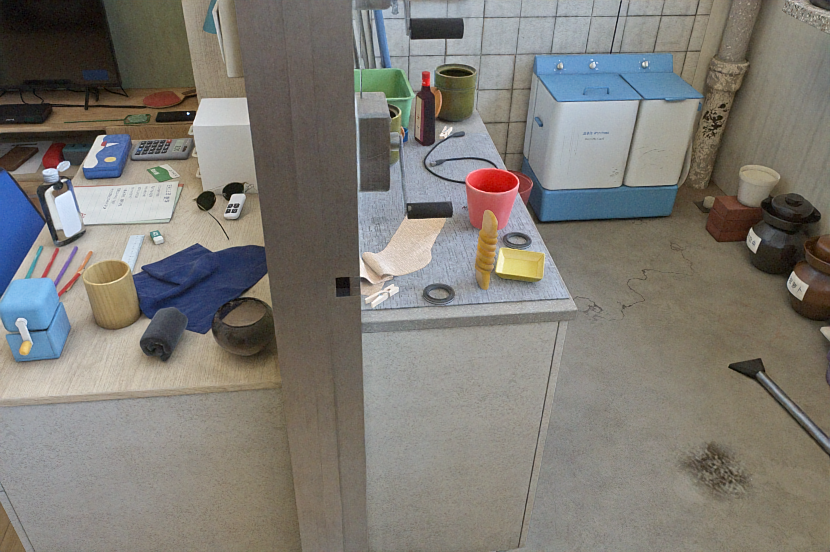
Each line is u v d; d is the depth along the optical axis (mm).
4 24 2504
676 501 1845
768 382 2179
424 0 2783
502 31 2892
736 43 2908
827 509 1835
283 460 1280
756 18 2867
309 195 838
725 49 2946
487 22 2863
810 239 2467
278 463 1283
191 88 2855
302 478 1150
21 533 1312
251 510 1351
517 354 1253
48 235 1510
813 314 2461
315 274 905
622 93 2745
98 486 1261
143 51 2766
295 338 978
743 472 1929
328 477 1139
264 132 798
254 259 1447
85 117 2590
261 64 753
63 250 1464
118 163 1730
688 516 1808
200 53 1838
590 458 1958
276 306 942
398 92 1953
